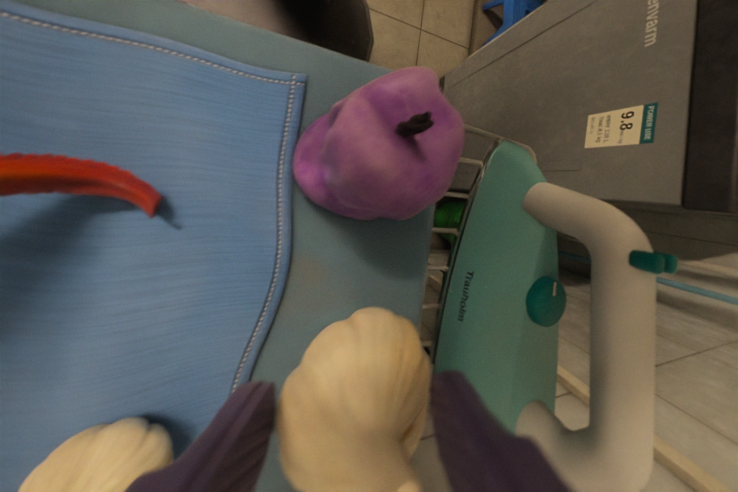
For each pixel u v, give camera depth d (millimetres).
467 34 1265
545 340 204
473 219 246
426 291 681
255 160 170
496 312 202
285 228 178
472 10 1275
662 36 431
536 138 639
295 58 182
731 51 355
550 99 616
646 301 142
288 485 184
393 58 1112
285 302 182
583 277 1025
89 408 141
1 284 128
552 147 595
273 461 180
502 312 199
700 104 376
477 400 70
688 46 400
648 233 877
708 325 686
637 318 142
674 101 406
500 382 192
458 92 1005
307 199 187
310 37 739
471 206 258
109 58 142
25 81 130
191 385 158
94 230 141
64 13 137
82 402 140
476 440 56
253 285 171
